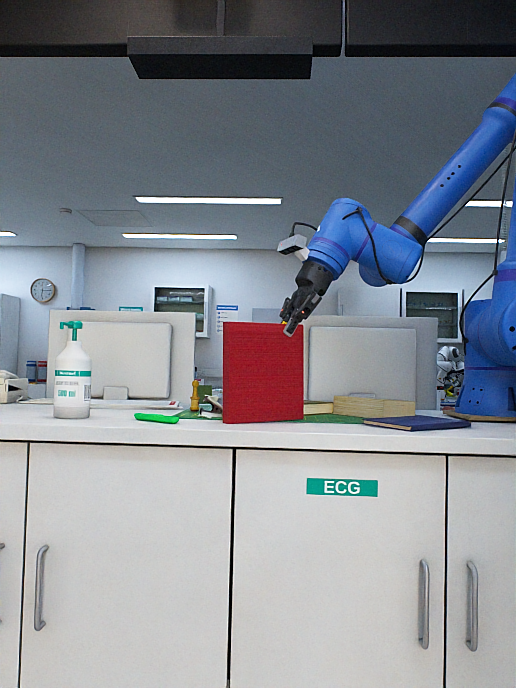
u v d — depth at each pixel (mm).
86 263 7179
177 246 7033
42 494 1095
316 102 3141
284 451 1078
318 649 1060
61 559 1089
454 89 2959
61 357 1215
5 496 1099
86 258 7181
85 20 1473
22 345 7172
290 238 1275
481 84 2901
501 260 3278
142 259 7149
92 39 1463
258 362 1219
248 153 3915
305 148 3801
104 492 1090
